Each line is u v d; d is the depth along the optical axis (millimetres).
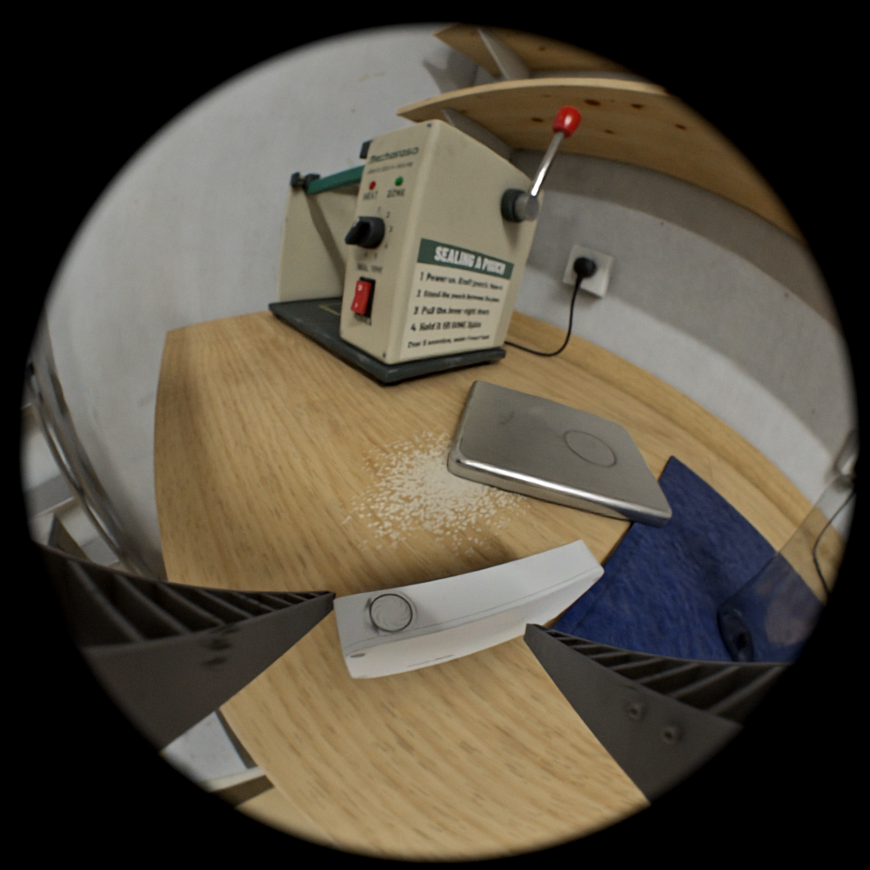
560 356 592
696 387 409
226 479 162
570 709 90
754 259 225
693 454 358
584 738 75
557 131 199
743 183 132
